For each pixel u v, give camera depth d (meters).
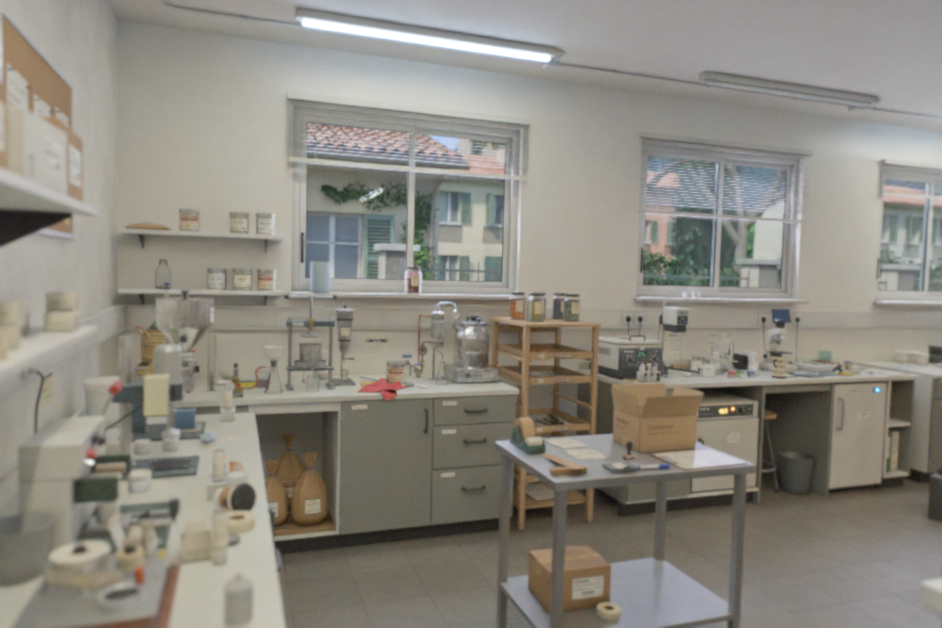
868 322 5.986
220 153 4.150
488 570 3.625
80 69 3.011
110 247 3.765
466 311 4.705
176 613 1.361
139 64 3.974
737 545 2.737
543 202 4.904
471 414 4.018
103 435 1.869
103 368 3.591
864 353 6.053
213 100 4.120
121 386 1.966
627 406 2.901
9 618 1.328
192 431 2.784
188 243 4.119
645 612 2.739
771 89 4.766
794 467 5.049
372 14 3.718
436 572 3.584
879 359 6.118
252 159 4.215
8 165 1.341
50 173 1.494
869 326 5.993
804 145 5.683
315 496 3.809
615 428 3.008
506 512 2.954
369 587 3.395
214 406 3.547
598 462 2.684
